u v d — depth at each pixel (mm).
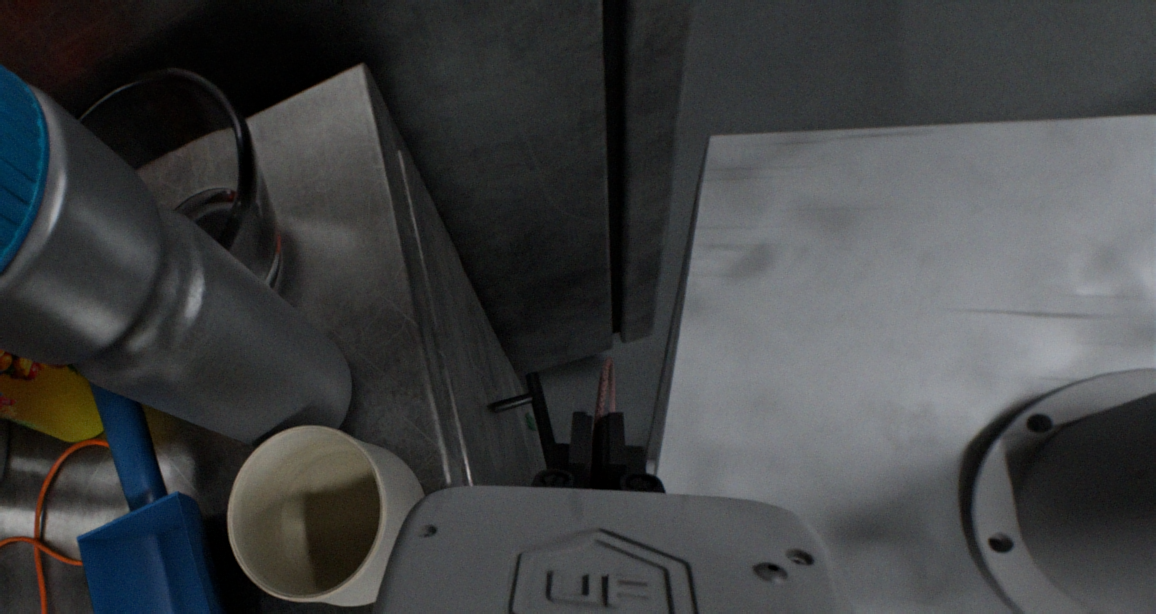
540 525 155
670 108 554
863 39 1127
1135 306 282
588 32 464
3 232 161
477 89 496
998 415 293
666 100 544
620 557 143
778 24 1178
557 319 929
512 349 1006
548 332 968
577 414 229
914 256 312
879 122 1103
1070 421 277
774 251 333
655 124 570
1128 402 251
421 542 157
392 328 364
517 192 628
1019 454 281
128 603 366
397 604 140
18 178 159
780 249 332
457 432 383
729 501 156
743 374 331
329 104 397
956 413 299
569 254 759
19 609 430
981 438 294
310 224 391
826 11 1153
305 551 349
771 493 320
